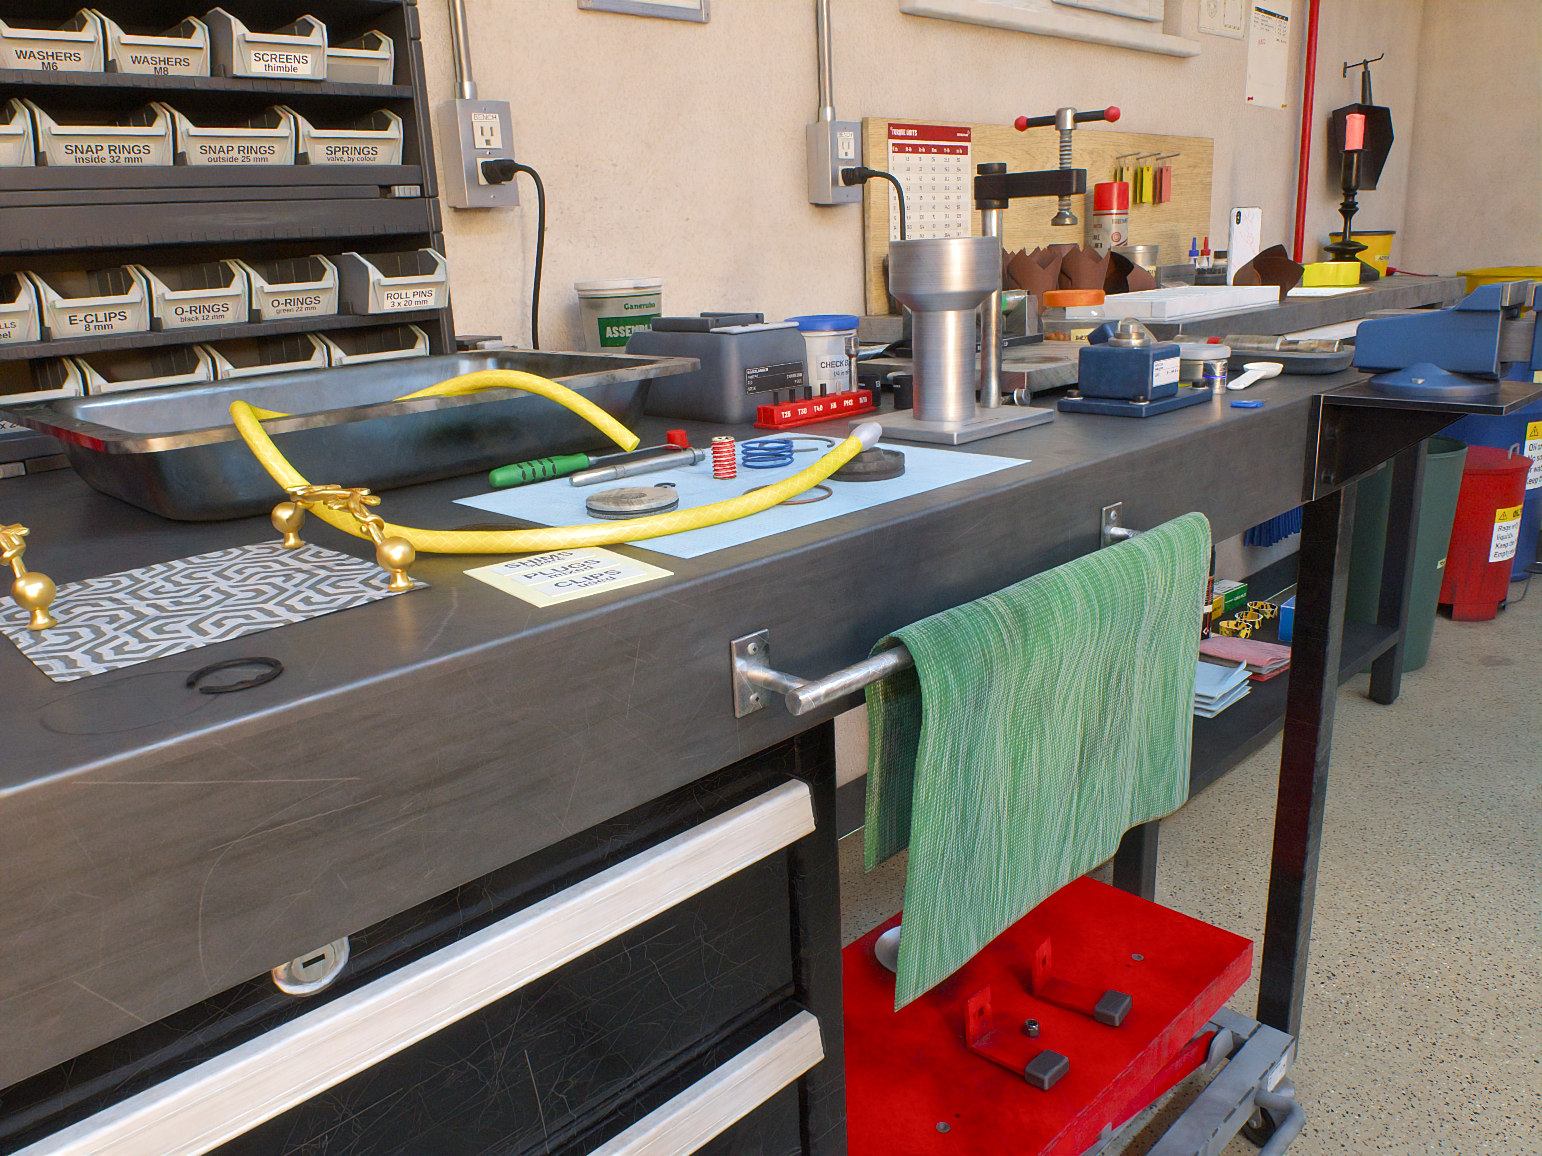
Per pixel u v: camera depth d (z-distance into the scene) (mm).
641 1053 630
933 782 586
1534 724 2360
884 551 628
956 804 603
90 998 378
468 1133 556
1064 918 1317
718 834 610
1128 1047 1103
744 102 1618
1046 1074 1049
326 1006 477
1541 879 1812
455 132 1287
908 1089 1064
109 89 951
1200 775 1832
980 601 619
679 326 1024
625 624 511
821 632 603
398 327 1196
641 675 522
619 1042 617
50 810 360
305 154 1034
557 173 1431
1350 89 3048
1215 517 909
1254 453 940
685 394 1011
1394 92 3267
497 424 803
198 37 970
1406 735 2343
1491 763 2204
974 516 681
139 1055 434
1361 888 1818
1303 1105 1376
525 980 531
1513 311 949
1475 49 3249
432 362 1049
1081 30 2090
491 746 473
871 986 1215
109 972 381
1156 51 2323
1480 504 2879
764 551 577
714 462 749
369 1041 481
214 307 1021
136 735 386
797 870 692
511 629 476
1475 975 1593
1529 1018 1500
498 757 476
